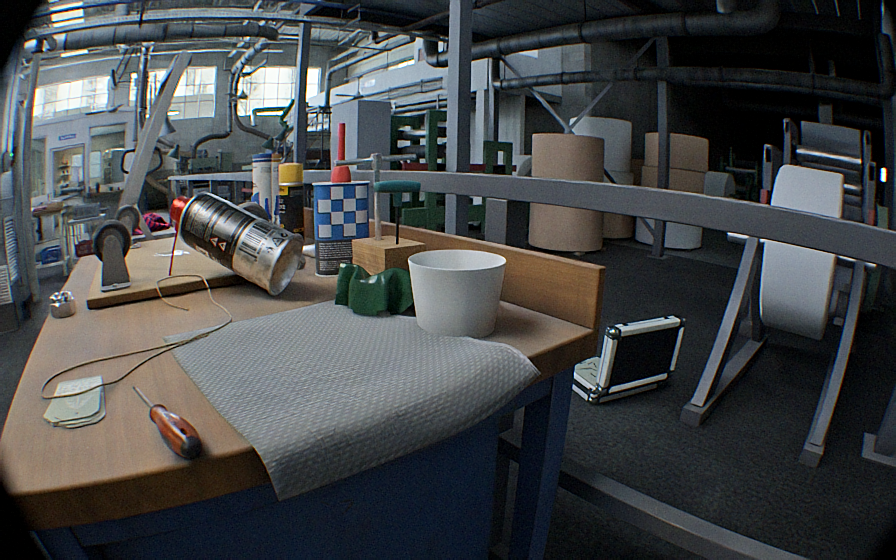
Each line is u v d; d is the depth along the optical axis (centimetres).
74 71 915.2
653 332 197.7
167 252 92.0
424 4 536.8
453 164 321.1
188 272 73.8
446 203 332.9
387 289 60.3
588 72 571.4
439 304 52.6
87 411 29.0
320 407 36.8
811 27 333.2
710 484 139.6
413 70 951.2
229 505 31.6
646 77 509.3
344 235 80.8
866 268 154.2
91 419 28.4
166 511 27.6
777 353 252.3
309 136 791.5
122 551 27.8
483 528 62.7
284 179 106.1
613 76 543.5
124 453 26.0
